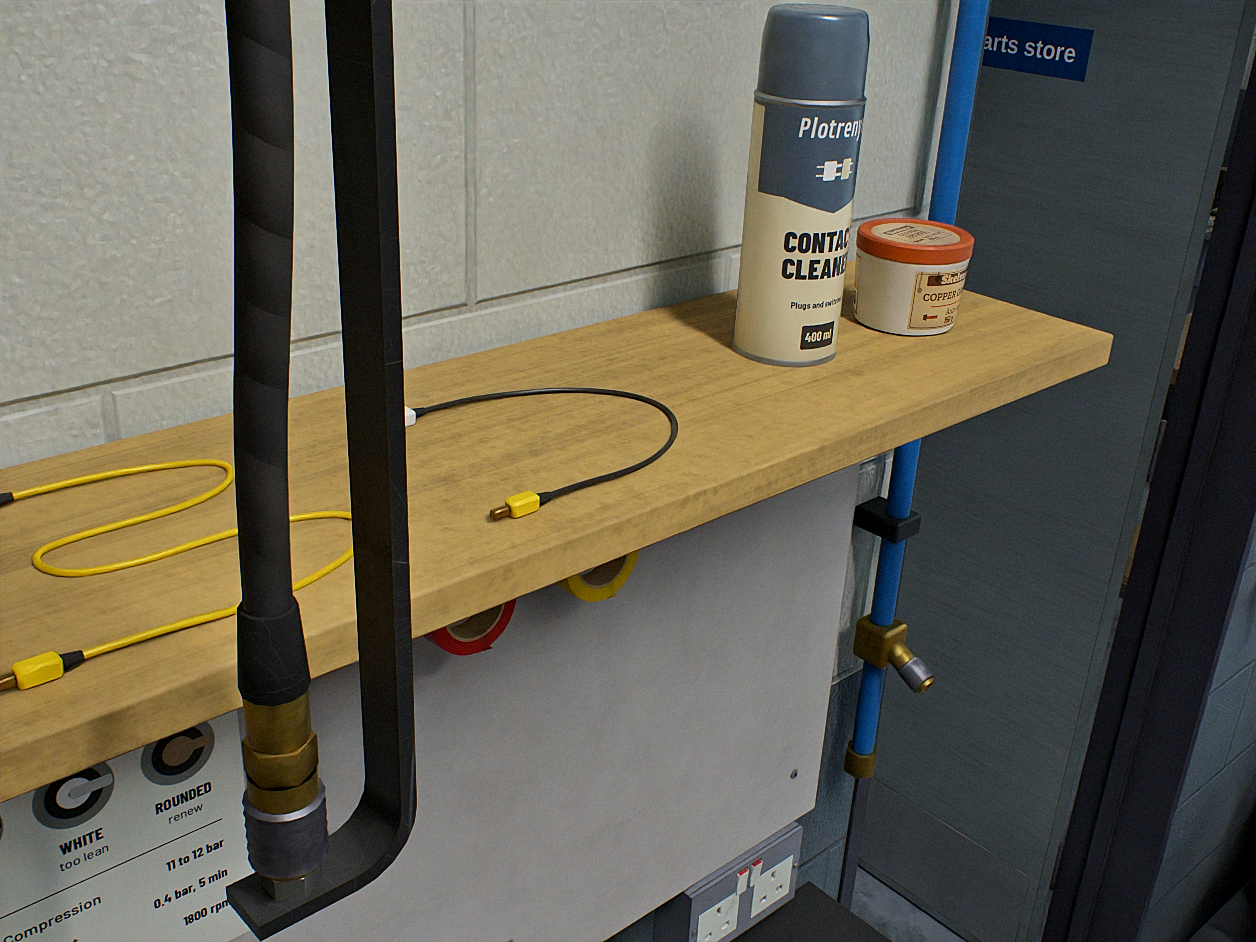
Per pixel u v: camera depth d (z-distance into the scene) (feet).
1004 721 7.406
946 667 7.624
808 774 3.959
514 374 2.519
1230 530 6.292
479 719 2.878
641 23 2.647
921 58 3.298
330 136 2.268
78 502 1.963
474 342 2.644
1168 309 6.057
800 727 3.829
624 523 2.004
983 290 6.776
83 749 1.502
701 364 2.614
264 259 1.016
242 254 1.017
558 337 2.722
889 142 3.330
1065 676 7.015
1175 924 7.857
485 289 2.616
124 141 2.034
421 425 2.279
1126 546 6.643
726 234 3.039
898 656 3.878
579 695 3.084
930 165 3.484
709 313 2.909
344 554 1.834
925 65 3.319
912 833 8.177
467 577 1.820
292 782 1.270
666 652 3.257
